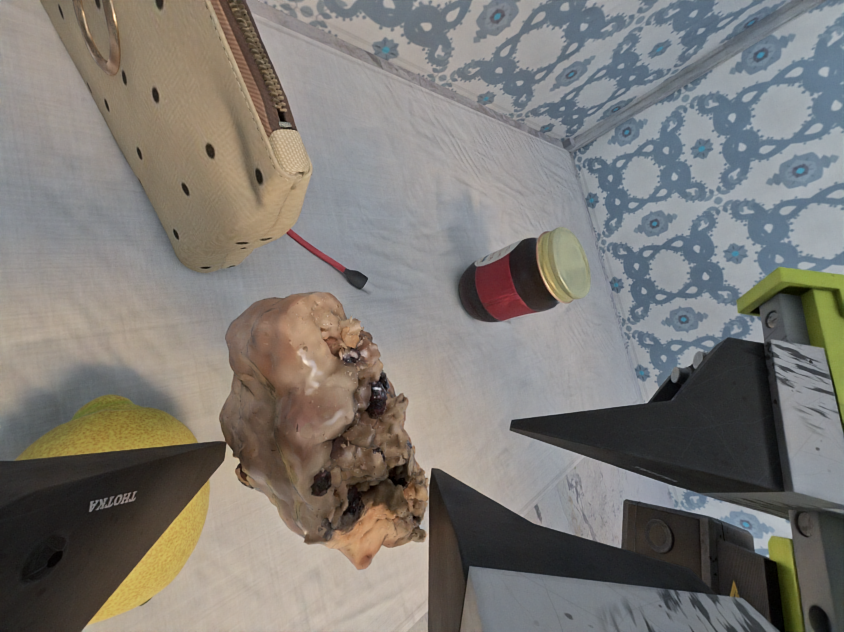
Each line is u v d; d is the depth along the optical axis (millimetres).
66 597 56
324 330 71
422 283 364
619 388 629
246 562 214
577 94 563
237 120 122
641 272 666
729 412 83
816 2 458
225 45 112
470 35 400
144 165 172
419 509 104
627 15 427
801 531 84
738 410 83
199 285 230
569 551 53
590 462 508
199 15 114
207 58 119
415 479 105
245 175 135
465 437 356
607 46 471
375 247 333
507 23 396
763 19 491
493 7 372
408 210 374
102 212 205
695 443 83
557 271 296
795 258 511
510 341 443
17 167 186
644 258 659
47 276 185
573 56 475
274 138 115
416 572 287
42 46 204
